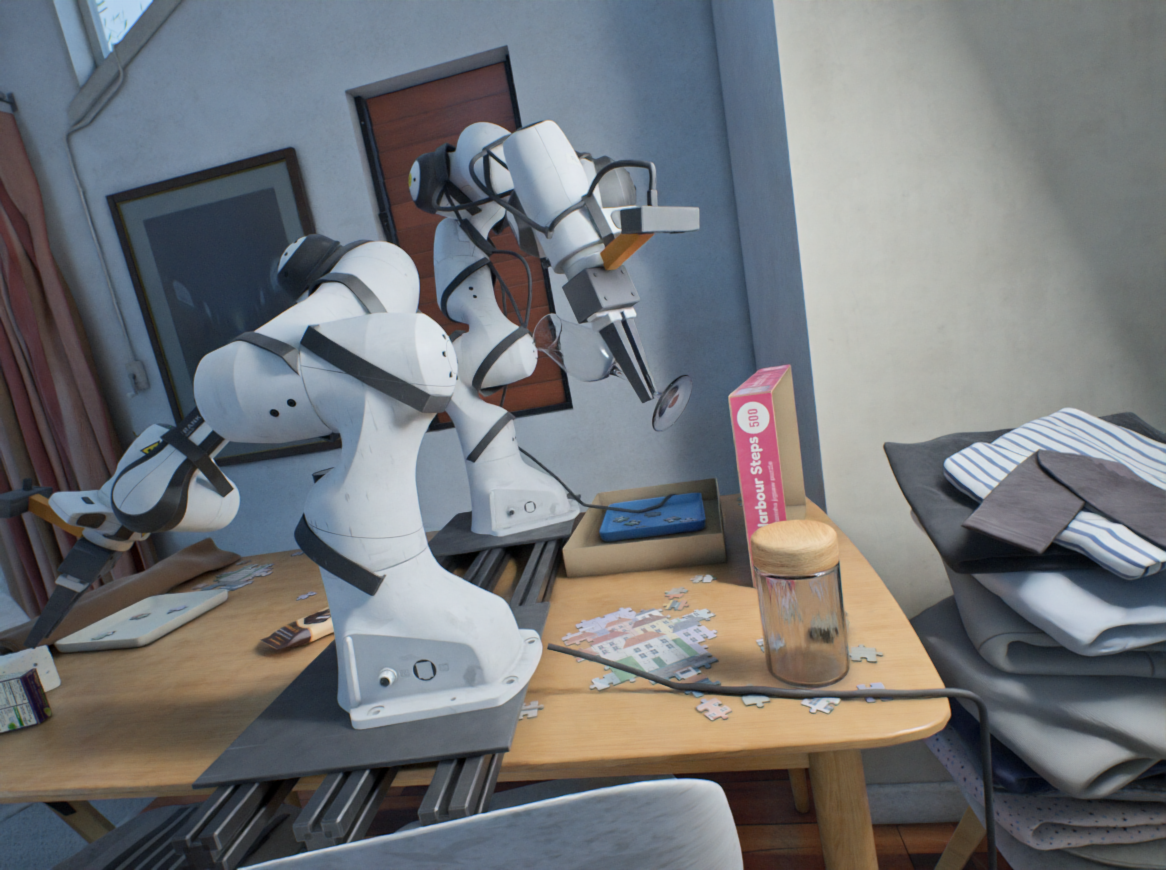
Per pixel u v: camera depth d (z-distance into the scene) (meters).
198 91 2.174
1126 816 0.663
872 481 1.165
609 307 0.738
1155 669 0.621
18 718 0.804
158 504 0.801
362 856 0.393
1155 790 0.663
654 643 0.732
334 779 0.520
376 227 2.186
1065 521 0.631
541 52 1.976
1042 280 1.049
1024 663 0.664
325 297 0.648
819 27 1.020
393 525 0.599
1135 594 0.614
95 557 0.883
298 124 2.145
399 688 0.599
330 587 0.604
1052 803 0.692
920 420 1.128
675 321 2.093
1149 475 0.688
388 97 2.153
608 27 1.931
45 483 2.432
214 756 0.662
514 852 0.413
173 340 2.382
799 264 1.116
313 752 0.555
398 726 0.573
